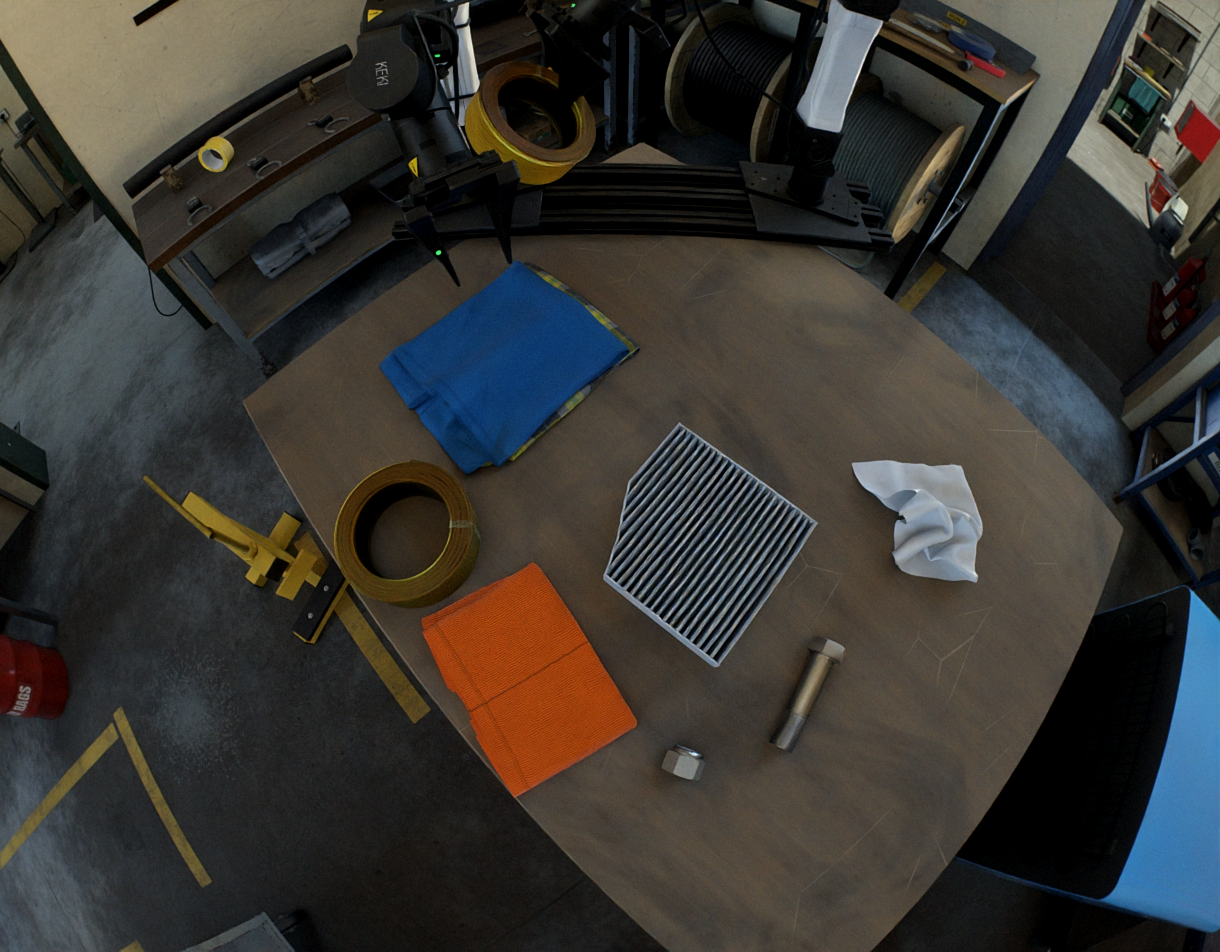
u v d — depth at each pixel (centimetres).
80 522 148.1
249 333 150.4
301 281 158.1
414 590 51.1
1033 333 162.0
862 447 61.0
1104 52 73.0
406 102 31.8
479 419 62.6
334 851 106.9
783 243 75.8
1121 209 207.7
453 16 38.0
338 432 65.4
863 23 43.9
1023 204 144.8
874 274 173.8
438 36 34.2
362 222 168.3
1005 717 46.2
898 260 177.0
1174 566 118.6
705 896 42.1
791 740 46.0
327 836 108.5
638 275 73.6
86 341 188.3
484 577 56.9
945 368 65.4
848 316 69.5
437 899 102.2
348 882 103.4
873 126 130.4
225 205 111.6
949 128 115.7
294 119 127.7
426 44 31.1
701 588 54.2
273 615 133.1
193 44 98.7
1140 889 23.4
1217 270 127.3
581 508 59.7
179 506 90.1
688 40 147.9
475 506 60.4
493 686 51.2
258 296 157.2
